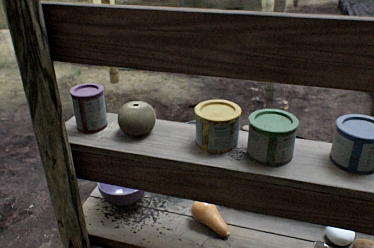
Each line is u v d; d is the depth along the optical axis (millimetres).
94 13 628
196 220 969
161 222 964
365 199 649
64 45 677
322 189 660
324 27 530
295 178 671
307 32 541
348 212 667
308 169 695
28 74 653
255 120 716
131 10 606
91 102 792
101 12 624
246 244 894
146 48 631
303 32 542
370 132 670
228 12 563
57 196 785
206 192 744
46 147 725
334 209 673
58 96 706
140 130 785
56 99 696
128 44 637
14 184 2367
